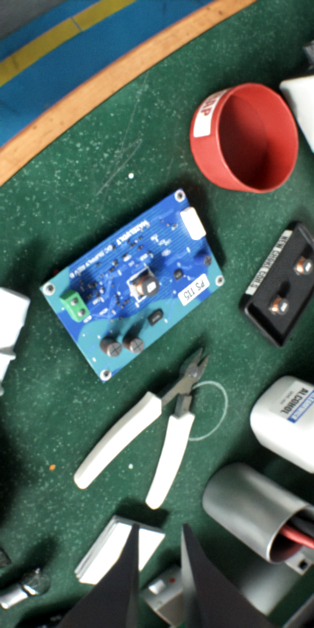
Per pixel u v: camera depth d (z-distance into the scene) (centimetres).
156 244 29.4
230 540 41.5
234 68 30.8
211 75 29.9
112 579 14.3
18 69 92.7
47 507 30.1
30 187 25.4
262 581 47.0
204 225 32.2
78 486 31.1
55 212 26.5
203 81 29.7
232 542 41.8
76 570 32.4
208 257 30.3
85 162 26.8
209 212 32.2
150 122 28.4
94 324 28.3
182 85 29.0
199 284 31.7
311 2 33.5
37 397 28.3
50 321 27.8
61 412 29.3
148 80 27.6
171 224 29.7
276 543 34.7
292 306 37.9
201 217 31.9
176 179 30.3
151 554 36.4
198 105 29.9
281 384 38.4
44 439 29.1
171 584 36.2
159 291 30.2
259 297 35.7
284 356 39.3
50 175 25.9
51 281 26.3
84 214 27.5
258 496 33.8
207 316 33.9
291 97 31.9
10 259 25.7
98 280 27.8
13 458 28.1
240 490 35.1
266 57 32.1
